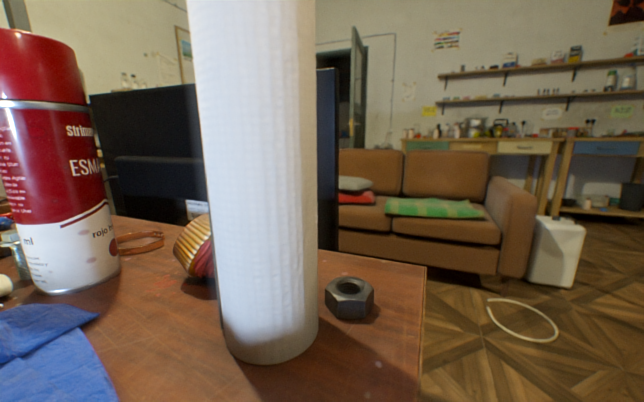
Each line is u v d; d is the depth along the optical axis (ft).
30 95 0.675
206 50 0.412
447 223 4.756
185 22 9.032
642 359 3.491
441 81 10.745
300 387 0.496
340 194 5.809
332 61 17.864
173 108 2.050
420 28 10.601
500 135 8.941
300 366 0.541
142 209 2.275
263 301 0.504
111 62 7.105
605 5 8.532
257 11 0.388
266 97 0.419
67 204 0.759
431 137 9.888
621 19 8.465
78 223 0.784
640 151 7.648
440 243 4.923
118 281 0.868
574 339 3.841
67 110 0.738
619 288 5.114
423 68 10.881
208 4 0.391
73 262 0.790
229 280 0.512
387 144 12.124
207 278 0.883
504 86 10.003
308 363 0.548
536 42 9.372
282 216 0.475
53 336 0.596
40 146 0.703
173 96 2.019
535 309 4.454
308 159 0.493
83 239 0.799
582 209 8.674
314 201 0.537
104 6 6.847
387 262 0.987
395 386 0.497
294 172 0.470
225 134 0.434
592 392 3.047
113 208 7.111
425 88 11.020
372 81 11.747
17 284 0.854
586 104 9.246
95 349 0.588
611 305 4.604
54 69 0.705
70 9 6.231
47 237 0.749
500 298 4.823
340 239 5.697
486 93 10.266
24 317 0.615
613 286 5.183
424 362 3.466
